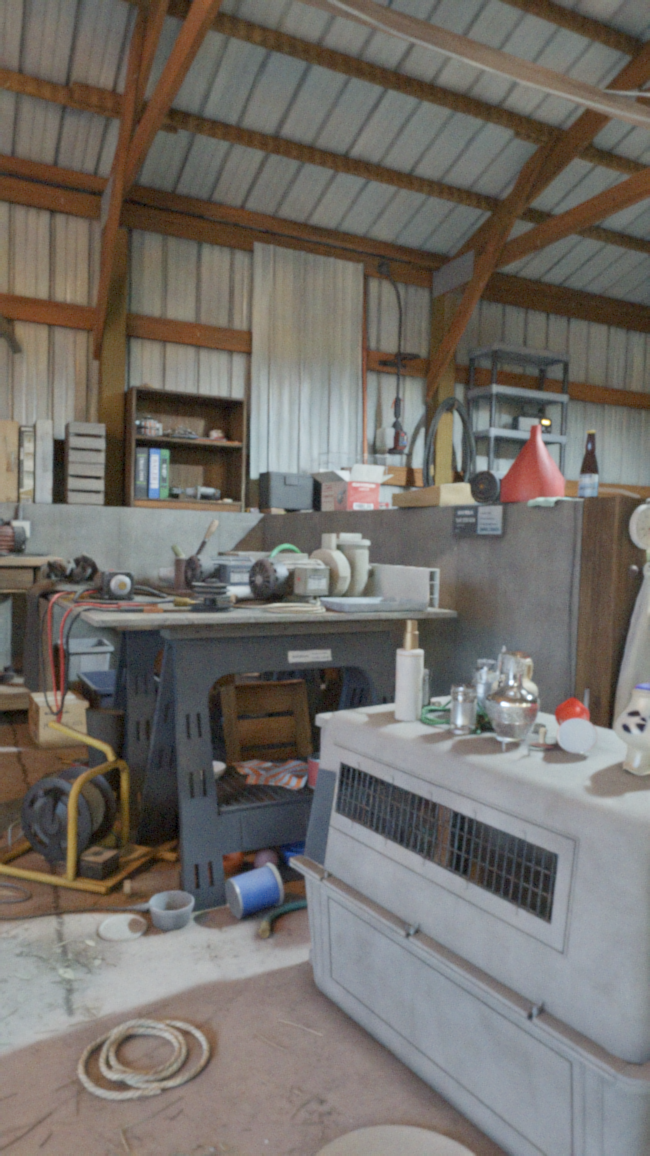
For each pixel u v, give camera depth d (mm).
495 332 6054
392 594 2584
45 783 2218
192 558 2646
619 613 2266
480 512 2822
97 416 4761
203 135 4334
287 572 2362
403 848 1413
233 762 2669
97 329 4535
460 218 5250
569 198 5174
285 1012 1593
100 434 4407
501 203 5001
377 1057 1463
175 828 2549
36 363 4592
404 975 1412
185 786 2072
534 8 3712
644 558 2299
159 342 4903
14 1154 1210
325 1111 1321
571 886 1119
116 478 4658
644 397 6747
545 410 6319
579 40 4005
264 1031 1530
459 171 4821
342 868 1549
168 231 4852
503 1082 1226
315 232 5143
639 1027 1032
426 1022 1372
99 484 4418
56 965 1740
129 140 3870
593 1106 1075
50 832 2197
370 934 1489
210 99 4108
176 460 4928
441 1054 1346
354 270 5436
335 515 3927
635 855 1054
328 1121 1298
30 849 2367
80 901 2044
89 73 3884
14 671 4258
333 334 5365
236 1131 1270
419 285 5694
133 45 3611
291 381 5242
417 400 5771
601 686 2287
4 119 4090
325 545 2544
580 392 6421
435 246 5513
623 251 5813
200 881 2030
